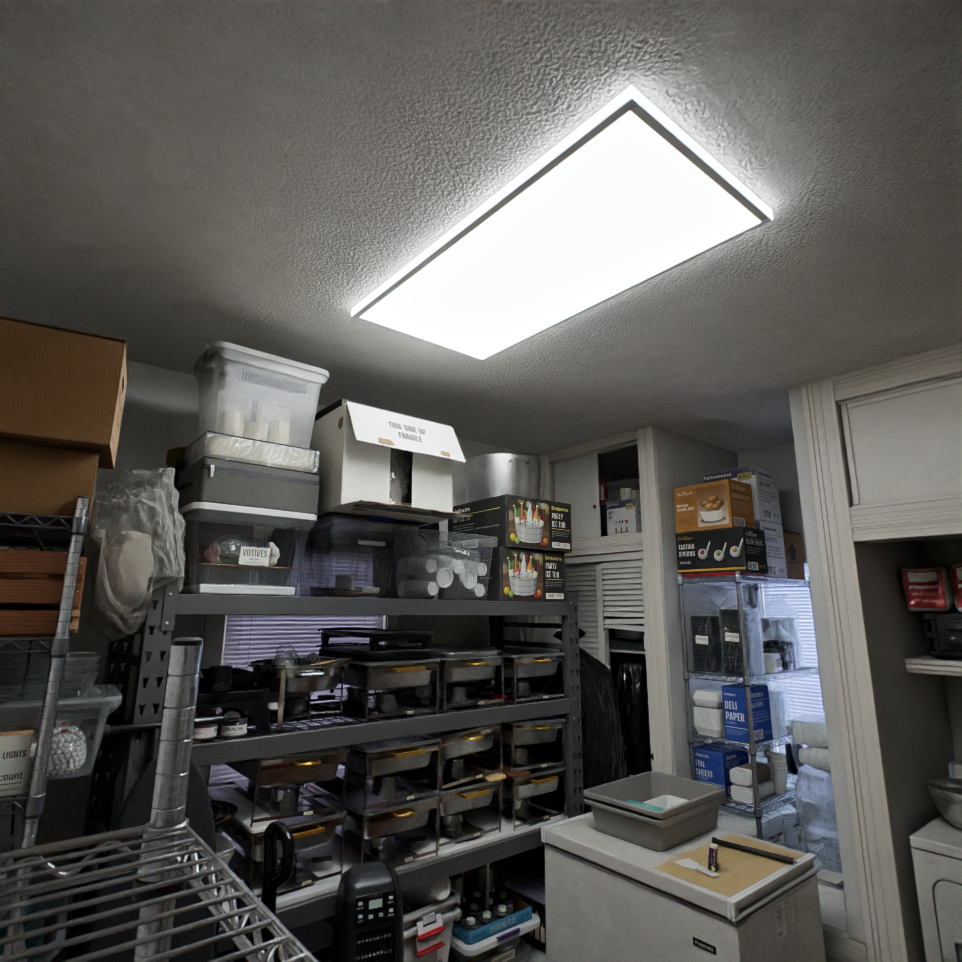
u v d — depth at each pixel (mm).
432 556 2760
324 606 2182
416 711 2382
